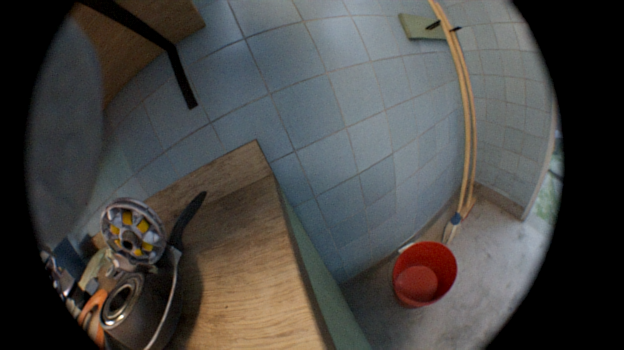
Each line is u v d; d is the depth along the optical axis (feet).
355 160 1.395
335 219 1.566
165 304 0.287
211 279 0.450
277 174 1.271
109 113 0.743
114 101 0.734
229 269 0.484
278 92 1.083
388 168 1.528
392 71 1.206
